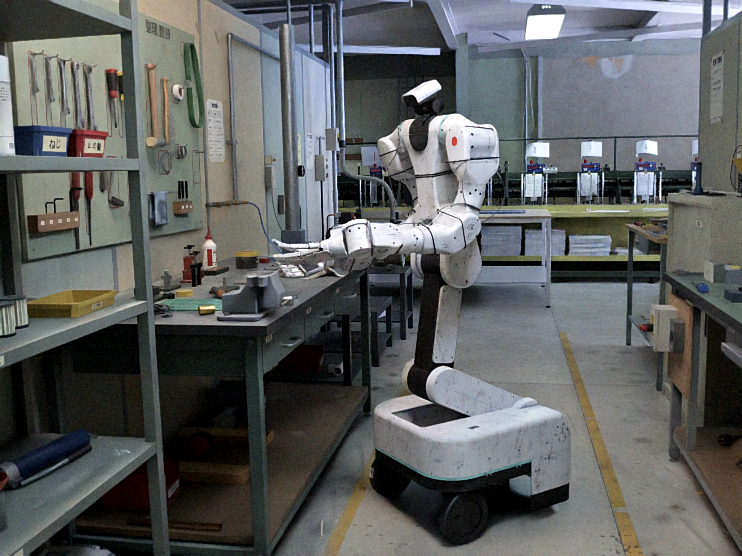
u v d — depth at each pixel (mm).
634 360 4921
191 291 2646
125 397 2823
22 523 1616
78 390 2513
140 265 2049
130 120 1999
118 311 1909
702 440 2989
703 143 5035
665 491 2902
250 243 4211
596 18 9056
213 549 2255
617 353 5120
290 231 4028
